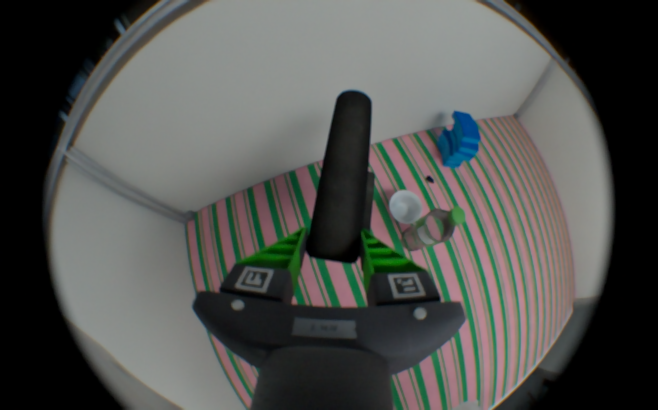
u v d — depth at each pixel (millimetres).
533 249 415
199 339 394
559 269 346
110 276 187
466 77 360
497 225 468
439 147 557
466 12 148
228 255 518
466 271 442
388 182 544
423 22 203
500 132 577
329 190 158
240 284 92
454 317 66
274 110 350
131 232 302
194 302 73
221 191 538
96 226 178
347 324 68
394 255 130
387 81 356
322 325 67
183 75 187
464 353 358
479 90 418
